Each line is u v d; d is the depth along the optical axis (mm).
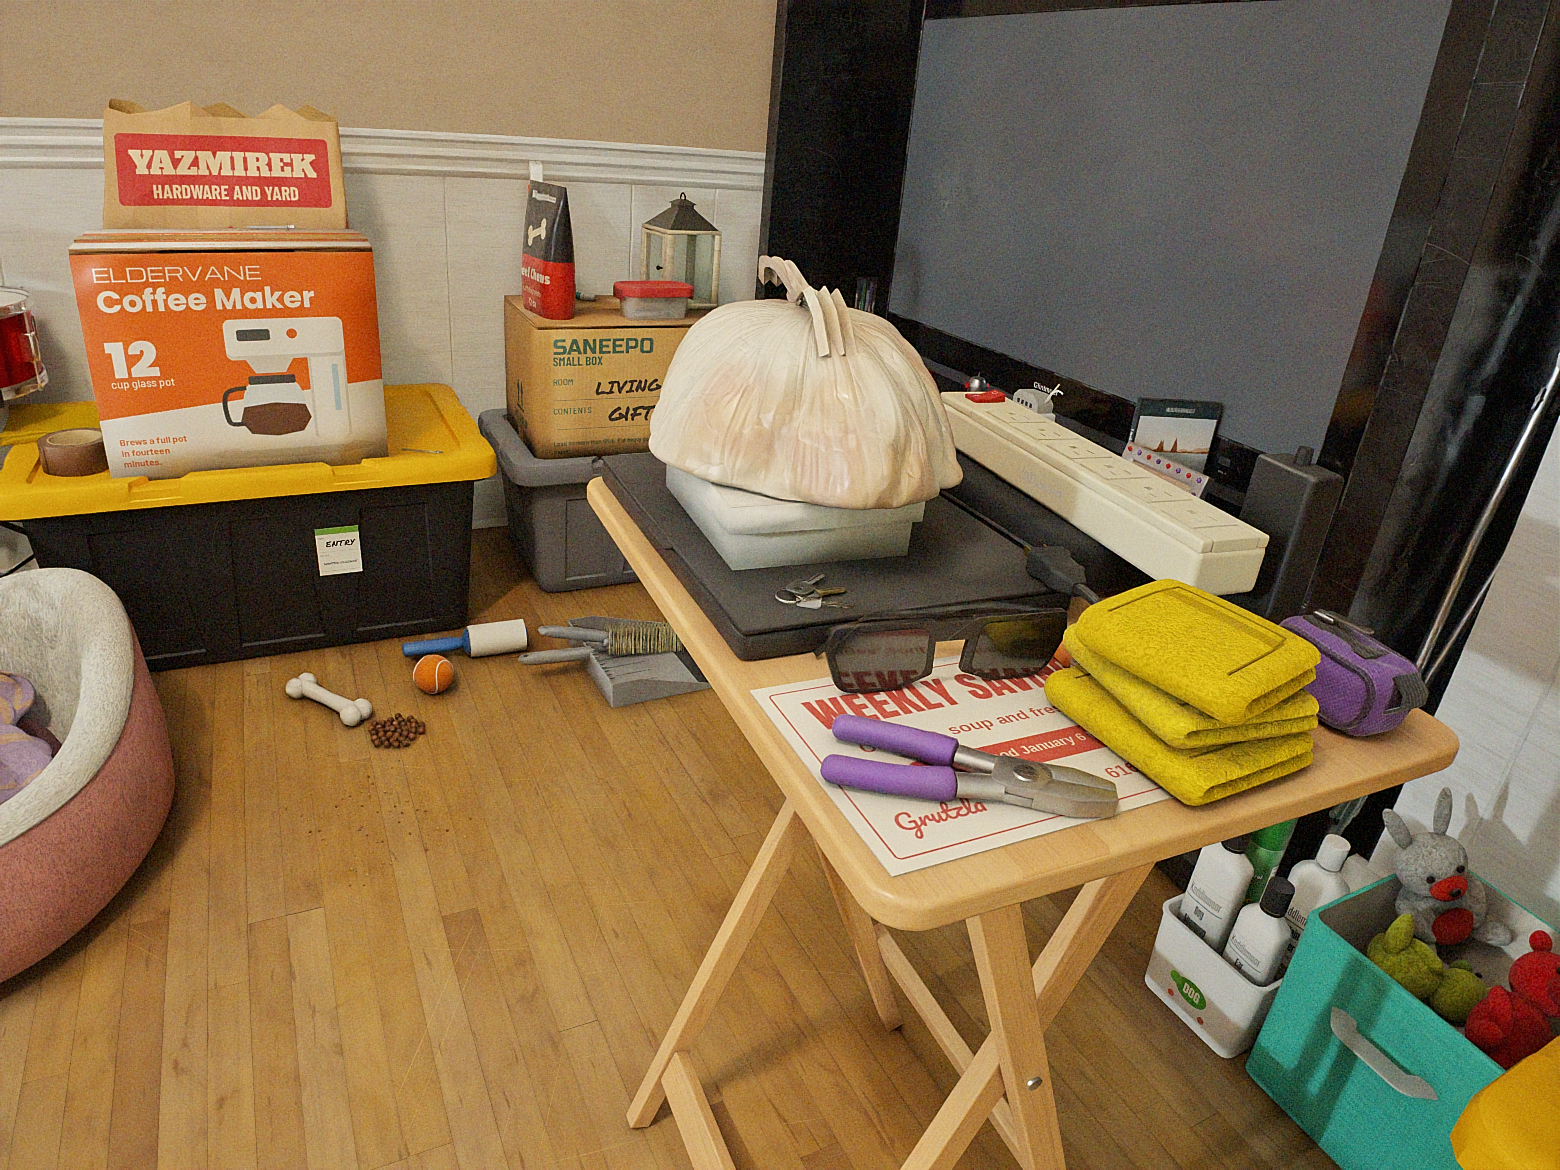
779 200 2165
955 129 1912
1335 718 488
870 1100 1010
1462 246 905
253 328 1461
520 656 1660
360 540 1666
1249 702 410
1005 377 1873
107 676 1166
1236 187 1371
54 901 1023
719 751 1559
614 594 2029
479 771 1458
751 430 561
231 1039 1000
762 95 2180
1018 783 414
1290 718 435
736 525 547
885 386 546
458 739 1526
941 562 601
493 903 1218
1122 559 614
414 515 1688
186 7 1642
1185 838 413
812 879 1310
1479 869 1115
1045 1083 599
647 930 1202
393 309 2012
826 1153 950
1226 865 1071
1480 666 1091
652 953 1169
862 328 587
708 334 612
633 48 2015
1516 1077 658
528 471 1826
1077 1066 1067
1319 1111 976
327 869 1243
